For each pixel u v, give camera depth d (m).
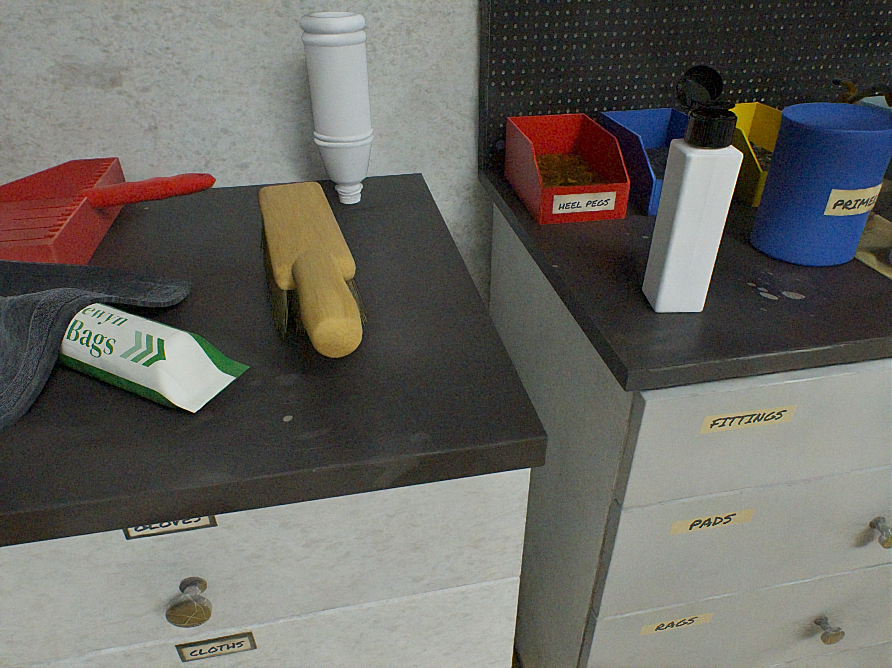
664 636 0.696
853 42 0.825
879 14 0.811
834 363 0.495
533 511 0.842
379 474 0.391
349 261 0.471
